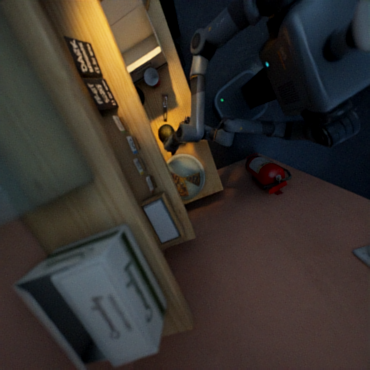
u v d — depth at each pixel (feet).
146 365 1.545
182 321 1.262
